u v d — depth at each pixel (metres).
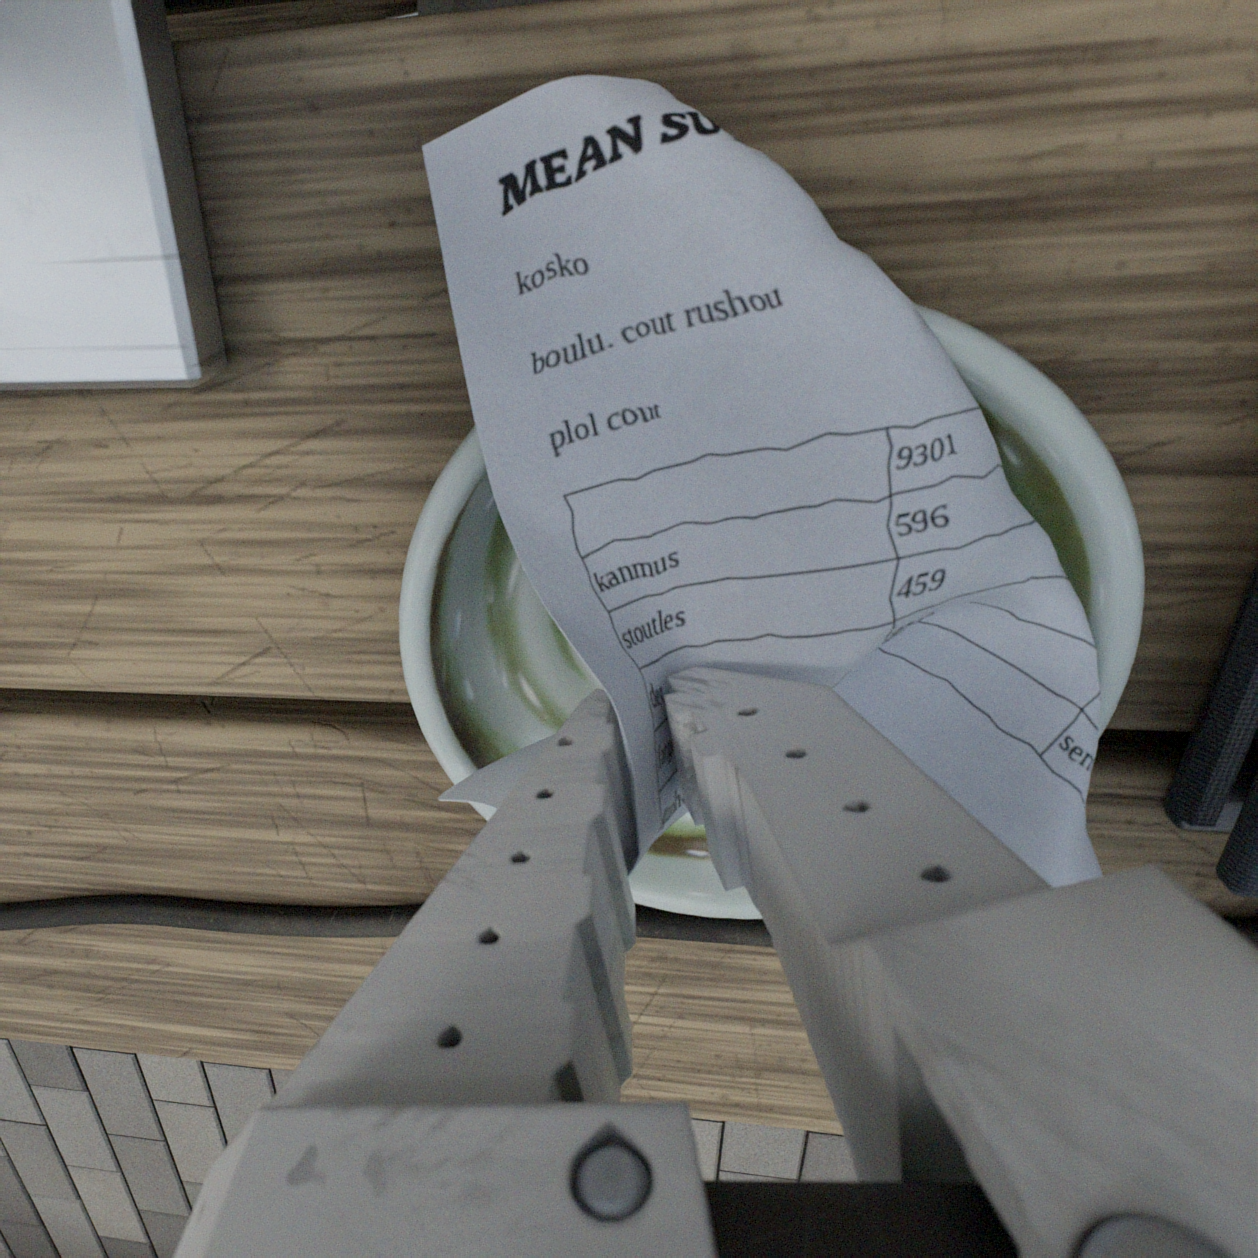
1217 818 0.123
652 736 0.101
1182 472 0.117
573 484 0.103
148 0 0.106
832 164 0.108
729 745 0.087
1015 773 0.111
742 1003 0.177
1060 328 0.112
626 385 0.099
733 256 0.090
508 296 0.101
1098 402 0.115
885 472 0.093
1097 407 0.115
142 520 0.148
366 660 0.154
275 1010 0.203
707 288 0.092
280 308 0.127
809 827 0.073
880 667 0.123
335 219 0.120
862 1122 0.063
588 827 0.082
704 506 0.102
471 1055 0.061
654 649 0.105
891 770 0.077
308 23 0.430
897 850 0.067
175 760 0.172
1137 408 0.115
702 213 0.090
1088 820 0.144
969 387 0.098
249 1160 0.051
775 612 0.102
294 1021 0.204
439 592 0.121
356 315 0.126
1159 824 0.143
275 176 0.119
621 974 0.087
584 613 0.101
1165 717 0.134
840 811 0.073
